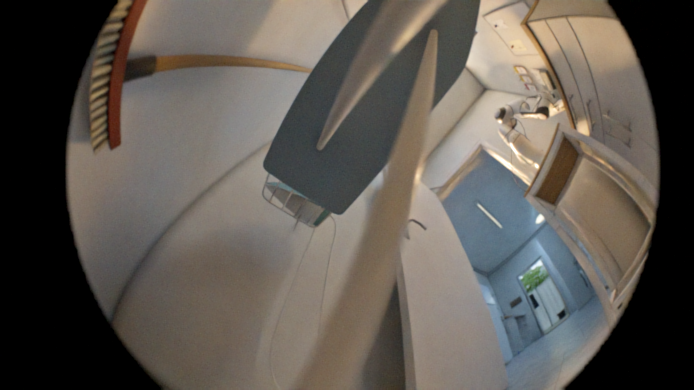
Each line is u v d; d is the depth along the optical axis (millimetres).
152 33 79
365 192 1509
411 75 474
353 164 601
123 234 135
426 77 181
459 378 278
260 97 650
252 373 216
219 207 599
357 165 602
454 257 1024
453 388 234
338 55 455
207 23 182
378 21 80
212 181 620
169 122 243
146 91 137
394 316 698
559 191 633
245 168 858
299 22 489
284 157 595
